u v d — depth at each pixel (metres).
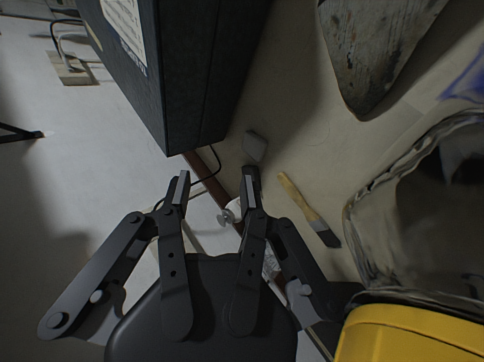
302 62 0.197
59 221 0.340
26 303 0.269
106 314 0.069
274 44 0.213
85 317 0.066
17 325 0.255
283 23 0.195
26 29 0.613
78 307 0.063
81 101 0.520
